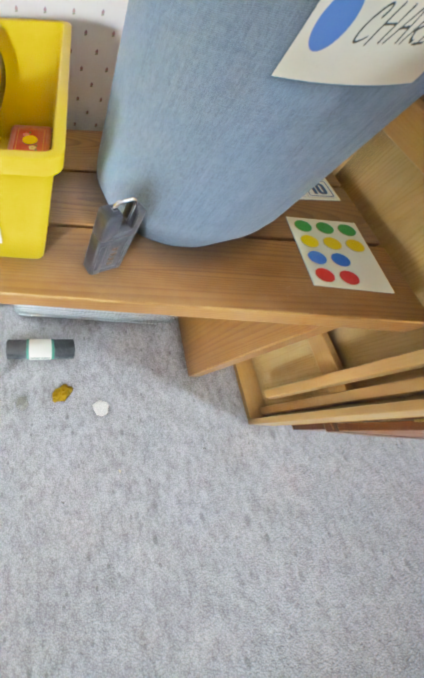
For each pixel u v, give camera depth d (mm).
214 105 193
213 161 222
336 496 583
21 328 761
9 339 699
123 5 345
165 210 282
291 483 593
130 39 218
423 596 510
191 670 462
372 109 179
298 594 509
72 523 555
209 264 334
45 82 375
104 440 629
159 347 739
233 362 558
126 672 460
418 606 504
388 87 167
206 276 326
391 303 311
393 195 376
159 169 252
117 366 713
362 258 340
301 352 538
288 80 167
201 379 699
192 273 327
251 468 606
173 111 211
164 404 669
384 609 501
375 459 618
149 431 639
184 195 258
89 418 651
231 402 673
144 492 582
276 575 521
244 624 489
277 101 178
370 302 311
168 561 529
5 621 487
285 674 462
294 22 148
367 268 333
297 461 614
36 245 306
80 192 394
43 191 234
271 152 205
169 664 465
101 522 556
